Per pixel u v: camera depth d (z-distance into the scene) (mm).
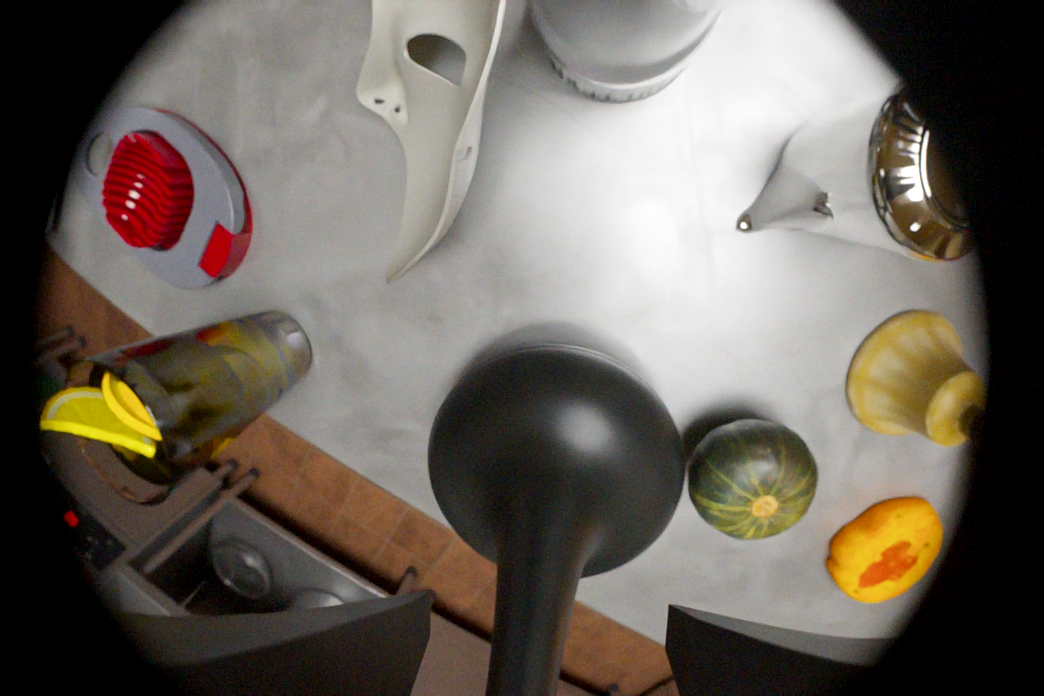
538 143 224
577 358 209
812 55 184
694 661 64
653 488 203
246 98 240
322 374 298
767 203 203
